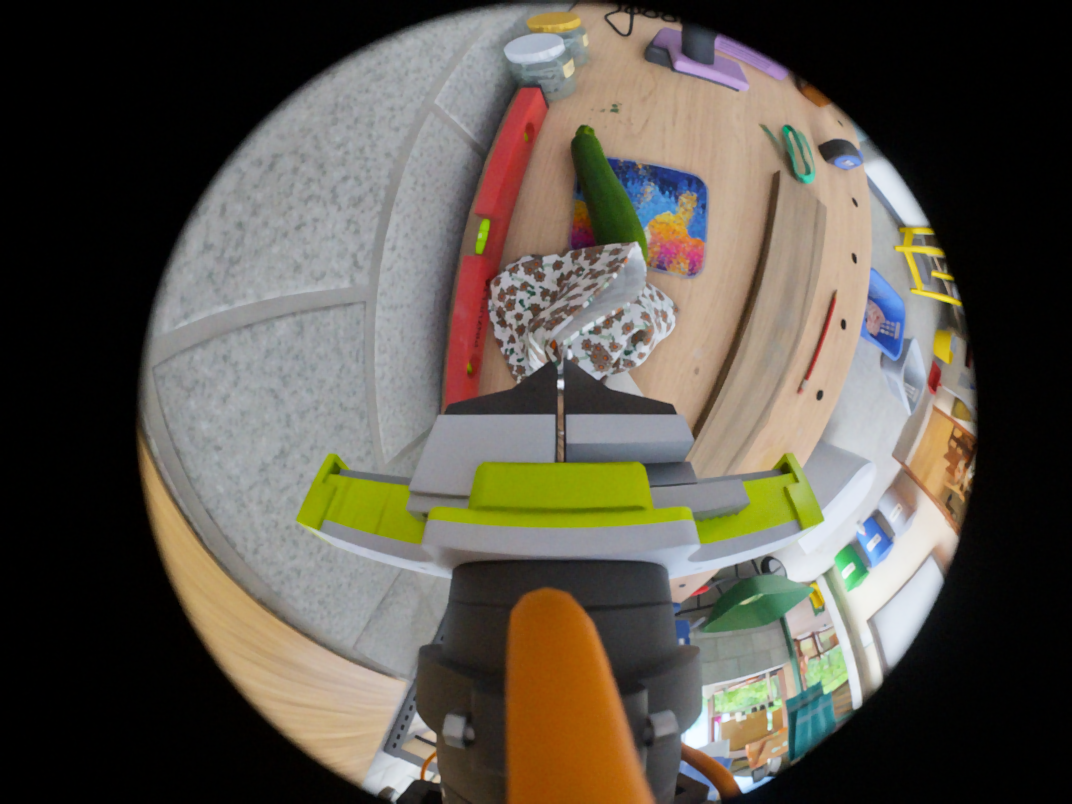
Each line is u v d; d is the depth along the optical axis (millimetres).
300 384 124
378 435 239
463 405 84
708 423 284
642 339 222
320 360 138
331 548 171
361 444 212
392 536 58
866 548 1041
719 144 142
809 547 856
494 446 68
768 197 160
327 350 142
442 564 51
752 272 213
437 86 69
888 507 911
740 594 1066
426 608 450
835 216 126
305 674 63
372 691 156
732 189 172
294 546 122
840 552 1394
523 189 220
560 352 117
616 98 135
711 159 158
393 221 150
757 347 234
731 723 1381
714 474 312
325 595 151
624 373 260
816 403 254
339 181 76
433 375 324
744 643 1081
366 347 188
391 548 55
